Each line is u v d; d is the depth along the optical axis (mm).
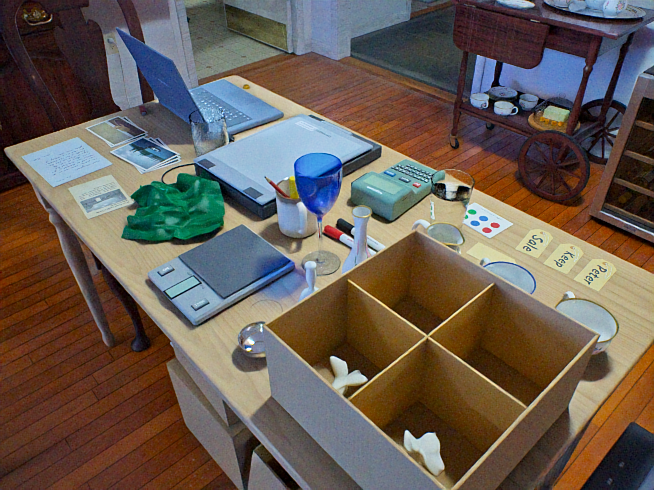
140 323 1787
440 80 3575
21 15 2279
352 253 903
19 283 2078
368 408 655
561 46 2181
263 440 726
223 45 4190
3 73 2338
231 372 810
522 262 996
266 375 805
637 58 2413
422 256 848
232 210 1142
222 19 4725
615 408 1607
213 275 945
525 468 684
